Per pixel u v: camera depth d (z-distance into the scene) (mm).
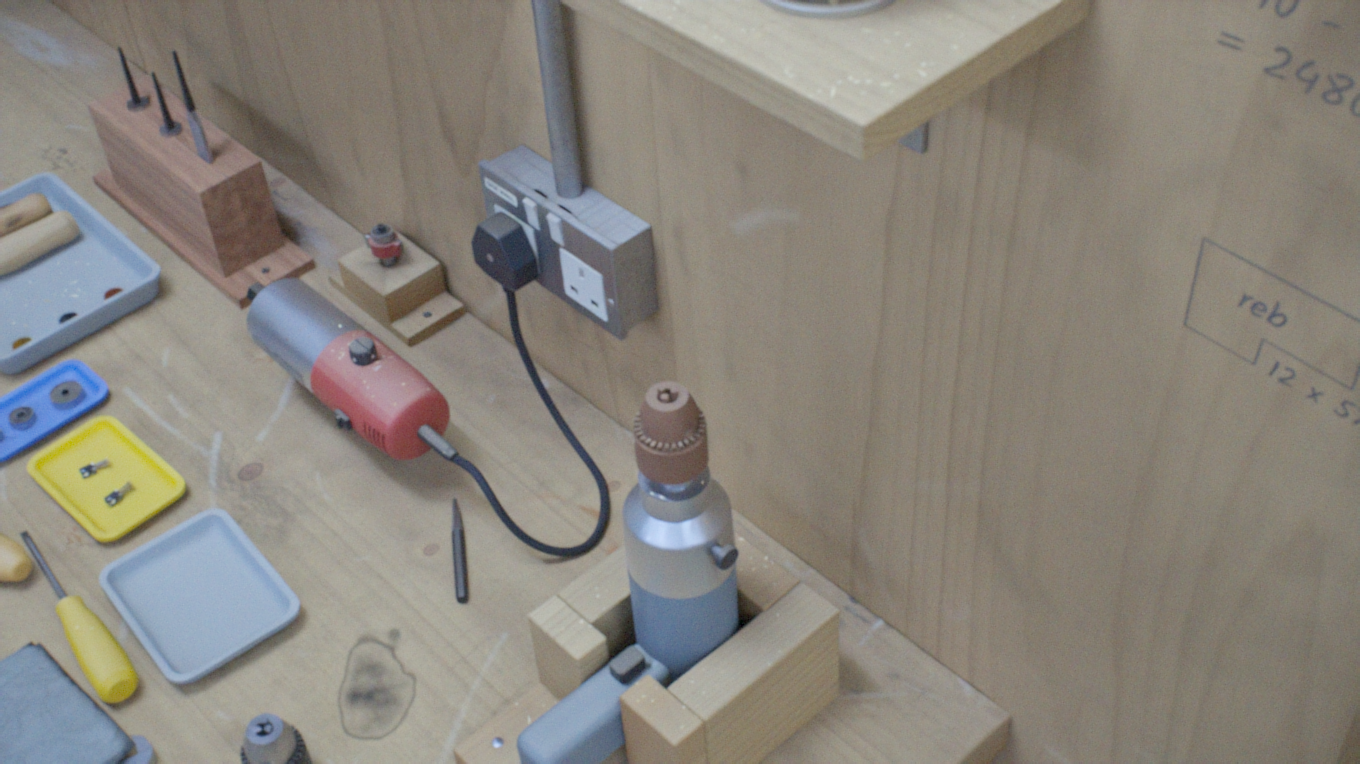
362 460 1332
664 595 1017
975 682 1128
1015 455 965
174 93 1750
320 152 1530
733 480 1244
